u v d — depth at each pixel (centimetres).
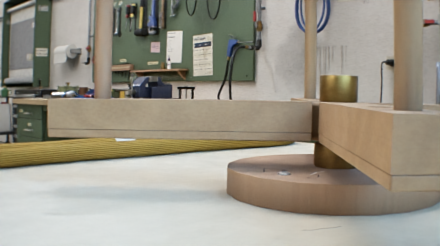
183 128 35.1
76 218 27.7
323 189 29.5
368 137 20.4
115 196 34.1
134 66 407.8
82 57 473.5
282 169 34.9
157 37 385.2
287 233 25.8
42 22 514.6
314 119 35.3
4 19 580.7
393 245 23.3
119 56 423.0
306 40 51.5
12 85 595.2
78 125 35.3
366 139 20.7
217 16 338.3
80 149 49.7
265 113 34.9
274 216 29.4
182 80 366.0
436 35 234.4
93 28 452.9
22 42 555.9
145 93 275.0
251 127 35.0
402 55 19.7
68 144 49.5
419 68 19.7
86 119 35.3
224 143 61.9
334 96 35.1
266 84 314.0
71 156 49.0
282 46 303.8
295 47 297.0
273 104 34.8
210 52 344.2
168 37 375.6
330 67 280.4
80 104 35.2
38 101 370.3
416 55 19.6
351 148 23.7
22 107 402.5
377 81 259.8
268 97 313.3
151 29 390.3
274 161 38.9
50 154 47.3
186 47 361.7
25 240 23.0
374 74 260.9
